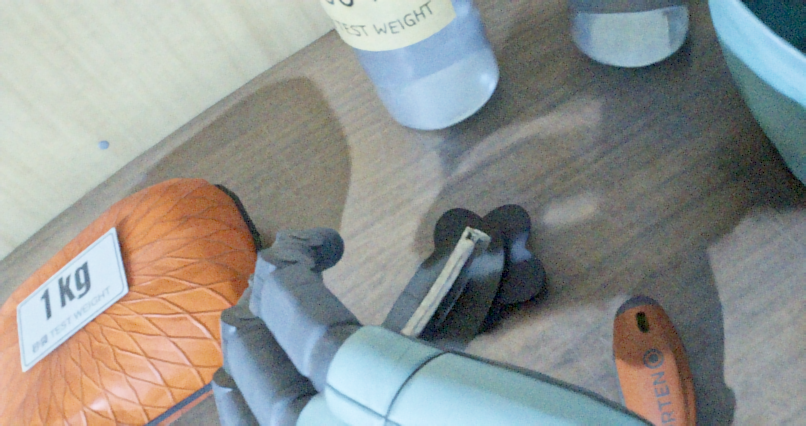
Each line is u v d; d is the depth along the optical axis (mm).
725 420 209
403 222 298
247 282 263
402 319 269
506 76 321
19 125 343
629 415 98
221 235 273
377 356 111
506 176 291
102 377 245
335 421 116
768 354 214
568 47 318
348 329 122
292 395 131
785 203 239
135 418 254
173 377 251
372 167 321
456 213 281
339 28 271
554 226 271
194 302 250
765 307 222
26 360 255
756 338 218
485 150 303
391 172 315
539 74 315
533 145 295
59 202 399
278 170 342
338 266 298
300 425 121
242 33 370
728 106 270
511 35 335
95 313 253
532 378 105
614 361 218
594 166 279
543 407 99
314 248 166
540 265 255
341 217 312
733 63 195
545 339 248
